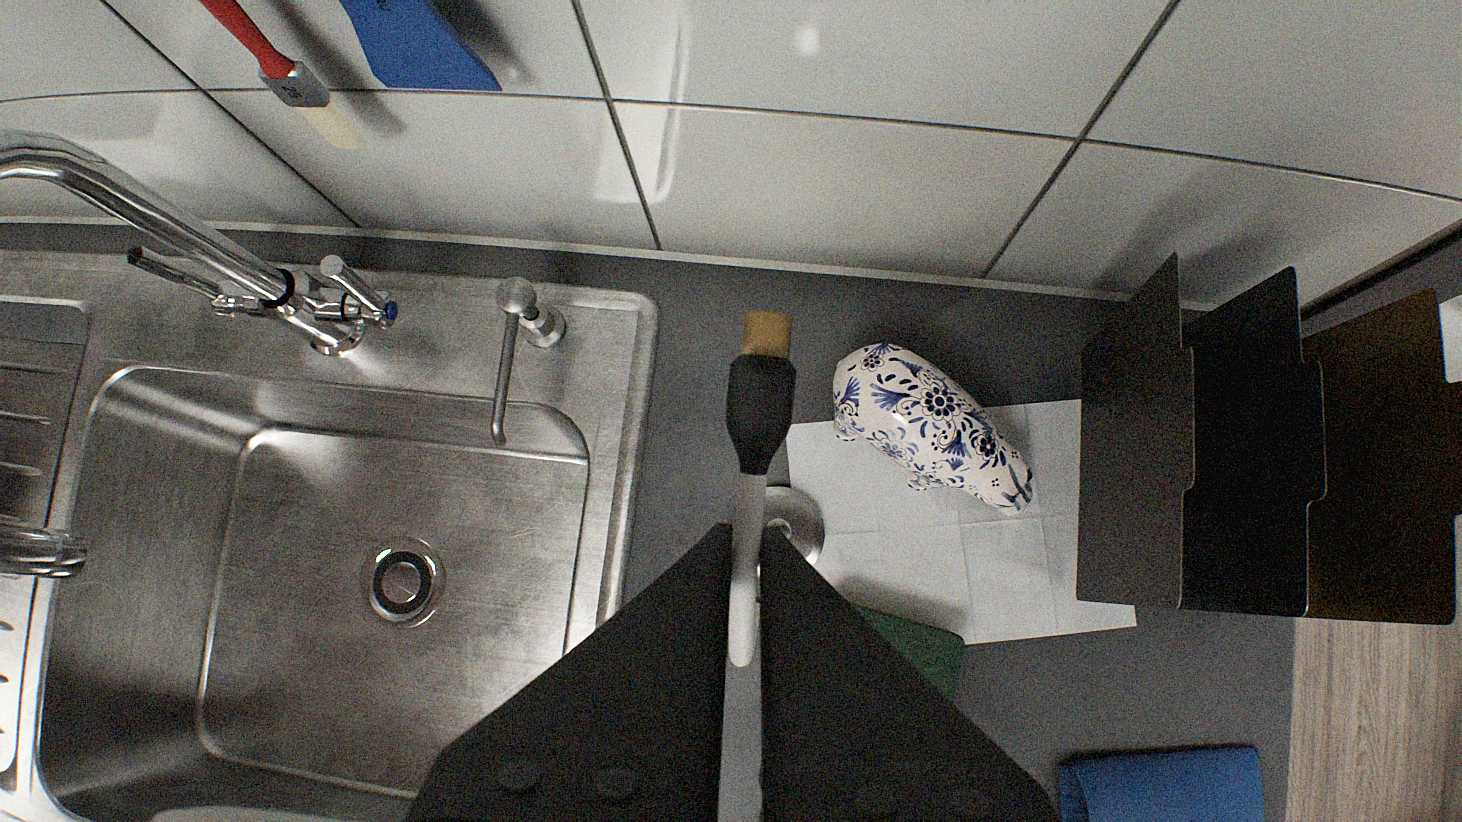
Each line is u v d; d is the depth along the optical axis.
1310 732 1.332
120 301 0.603
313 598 0.739
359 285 0.484
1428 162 0.350
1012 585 0.538
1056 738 0.517
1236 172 0.392
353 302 0.529
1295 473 0.366
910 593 0.539
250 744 0.712
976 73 0.346
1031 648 0.529
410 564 0.741
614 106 0.405
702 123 0.413
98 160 0.340
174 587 0.688
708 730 0.092
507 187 0.512
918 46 0.333
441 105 0.417
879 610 0.537
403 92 0.408
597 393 0.573
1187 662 0.523
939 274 0.580
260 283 0.481
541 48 0.360
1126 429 0.449
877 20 0.320
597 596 0.543
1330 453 0.447
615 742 0.086
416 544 0.746
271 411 0.712
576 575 0.547
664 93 0.389
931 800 0.080
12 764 0.531
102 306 0.603
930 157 0.422
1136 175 0.411
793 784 0.083
